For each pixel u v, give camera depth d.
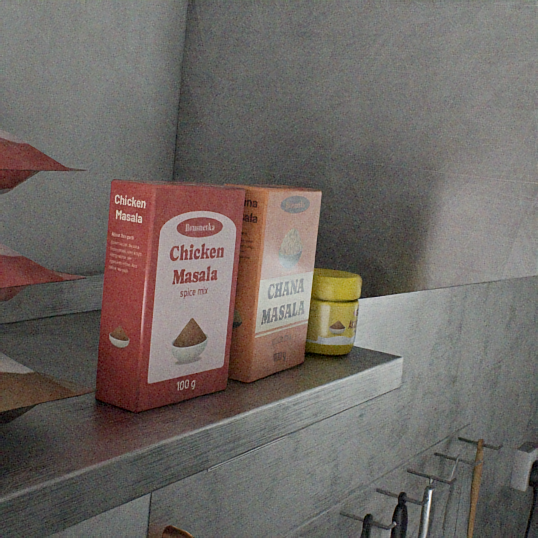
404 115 0.704
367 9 0.714
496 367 1.779
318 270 0.686
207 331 0.523
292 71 0.753
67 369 0.559
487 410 1.773
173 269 0.490
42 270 0.425
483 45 0.668
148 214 0.471
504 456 1.930
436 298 1.441
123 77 0.749
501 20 0.660
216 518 0.979
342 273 0.683
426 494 1.415
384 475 1.361
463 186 0.683
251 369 0.567
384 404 1.327
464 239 0.685
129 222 0.478
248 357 0.566
